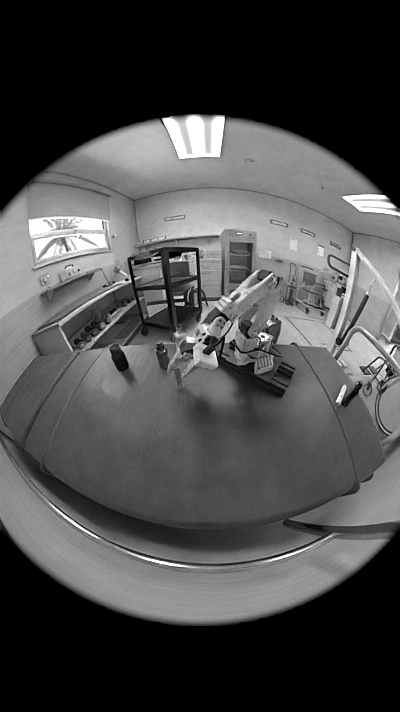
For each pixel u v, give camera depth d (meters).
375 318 1.524
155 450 0.264
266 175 0.617
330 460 0.197
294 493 0.172
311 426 0.269
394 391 0.461
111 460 0.239
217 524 0.155
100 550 0.084
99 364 0.484
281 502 0.165
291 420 0.291
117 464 0.235
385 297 1.030
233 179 0.940
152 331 1.941
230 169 0.649
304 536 0.151
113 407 0.343
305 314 2.393
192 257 2.294
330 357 0.449
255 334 0.277
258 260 2.480
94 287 1.433
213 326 0.250
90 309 1.453
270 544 0.178
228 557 0.149
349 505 0.177
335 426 0.252
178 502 0.187
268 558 0.059
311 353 0.471
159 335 1.838
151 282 1.564
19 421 0.255
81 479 0.191
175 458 0.252
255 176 0.724
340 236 1.349
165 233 2.146
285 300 2.804
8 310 0.347
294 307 2.668
